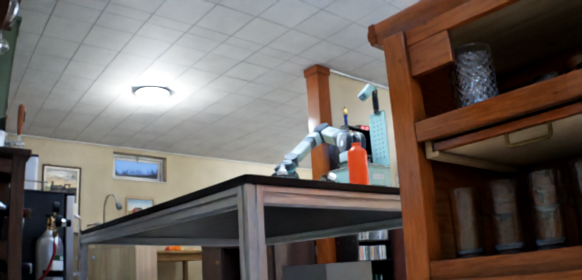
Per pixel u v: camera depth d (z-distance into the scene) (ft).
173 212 4.953
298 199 4.092
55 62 11.984
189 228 7.479
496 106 2.786
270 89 15.090
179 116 17.140
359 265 6.383
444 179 3.497
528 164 3.916
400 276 12.425
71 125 17.283
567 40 3.631
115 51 11.730
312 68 13.454
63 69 12.461
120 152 20.625
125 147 20.716
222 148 21.972
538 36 3.569
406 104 3.348
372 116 8.307
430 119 3.171
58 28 10.280
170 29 10.890
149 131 18.710
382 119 8.110
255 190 3.866
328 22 11.046
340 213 6.396
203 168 23.166
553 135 2.948
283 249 12.009
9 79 8.872
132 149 20.983
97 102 15.160
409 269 3.166
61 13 9.671
